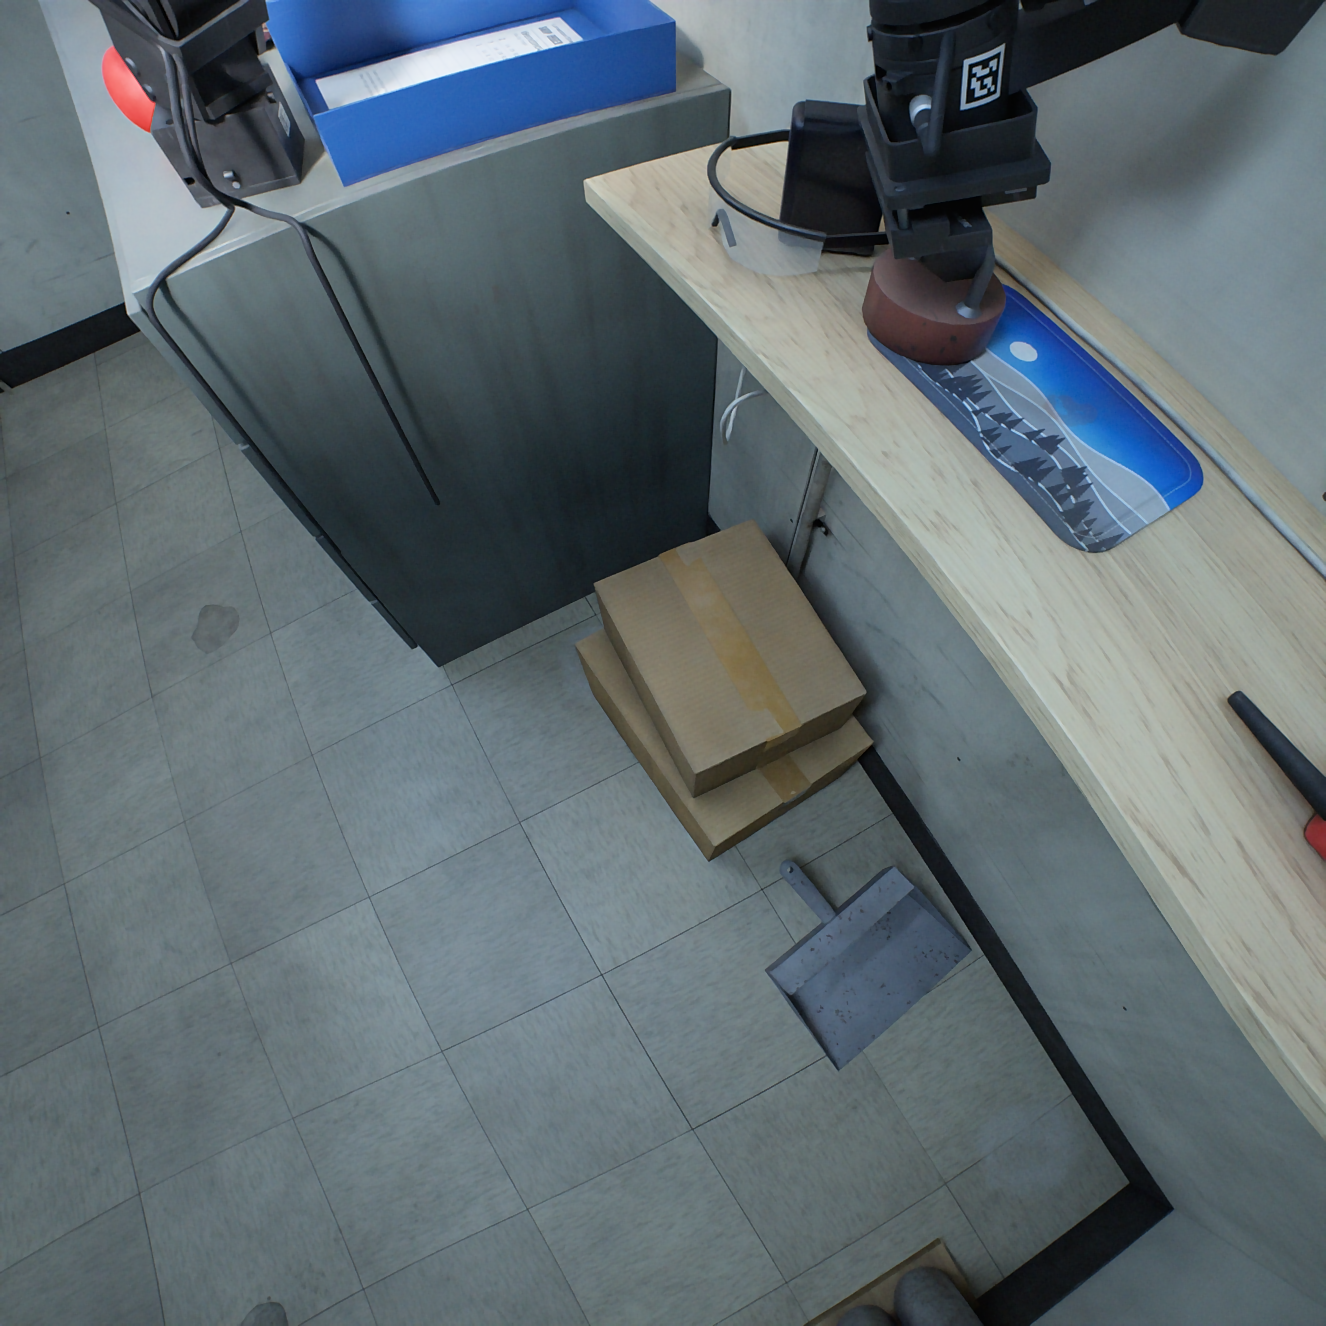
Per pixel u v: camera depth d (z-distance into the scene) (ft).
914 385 1.169
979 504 1.074
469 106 1.679
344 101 1.910
